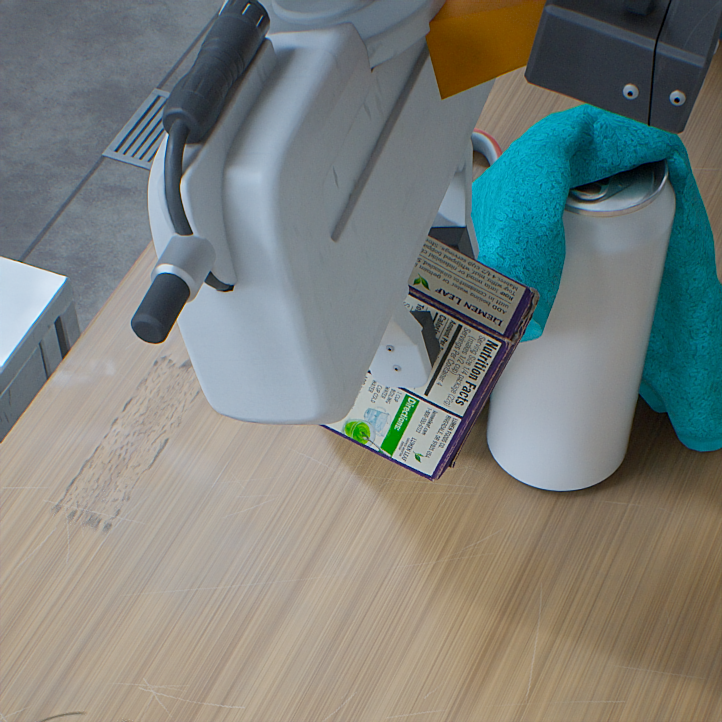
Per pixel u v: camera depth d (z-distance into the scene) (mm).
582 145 633
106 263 2048
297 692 696
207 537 741
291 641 710
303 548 739
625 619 720
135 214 2099
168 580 727
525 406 714
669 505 757
